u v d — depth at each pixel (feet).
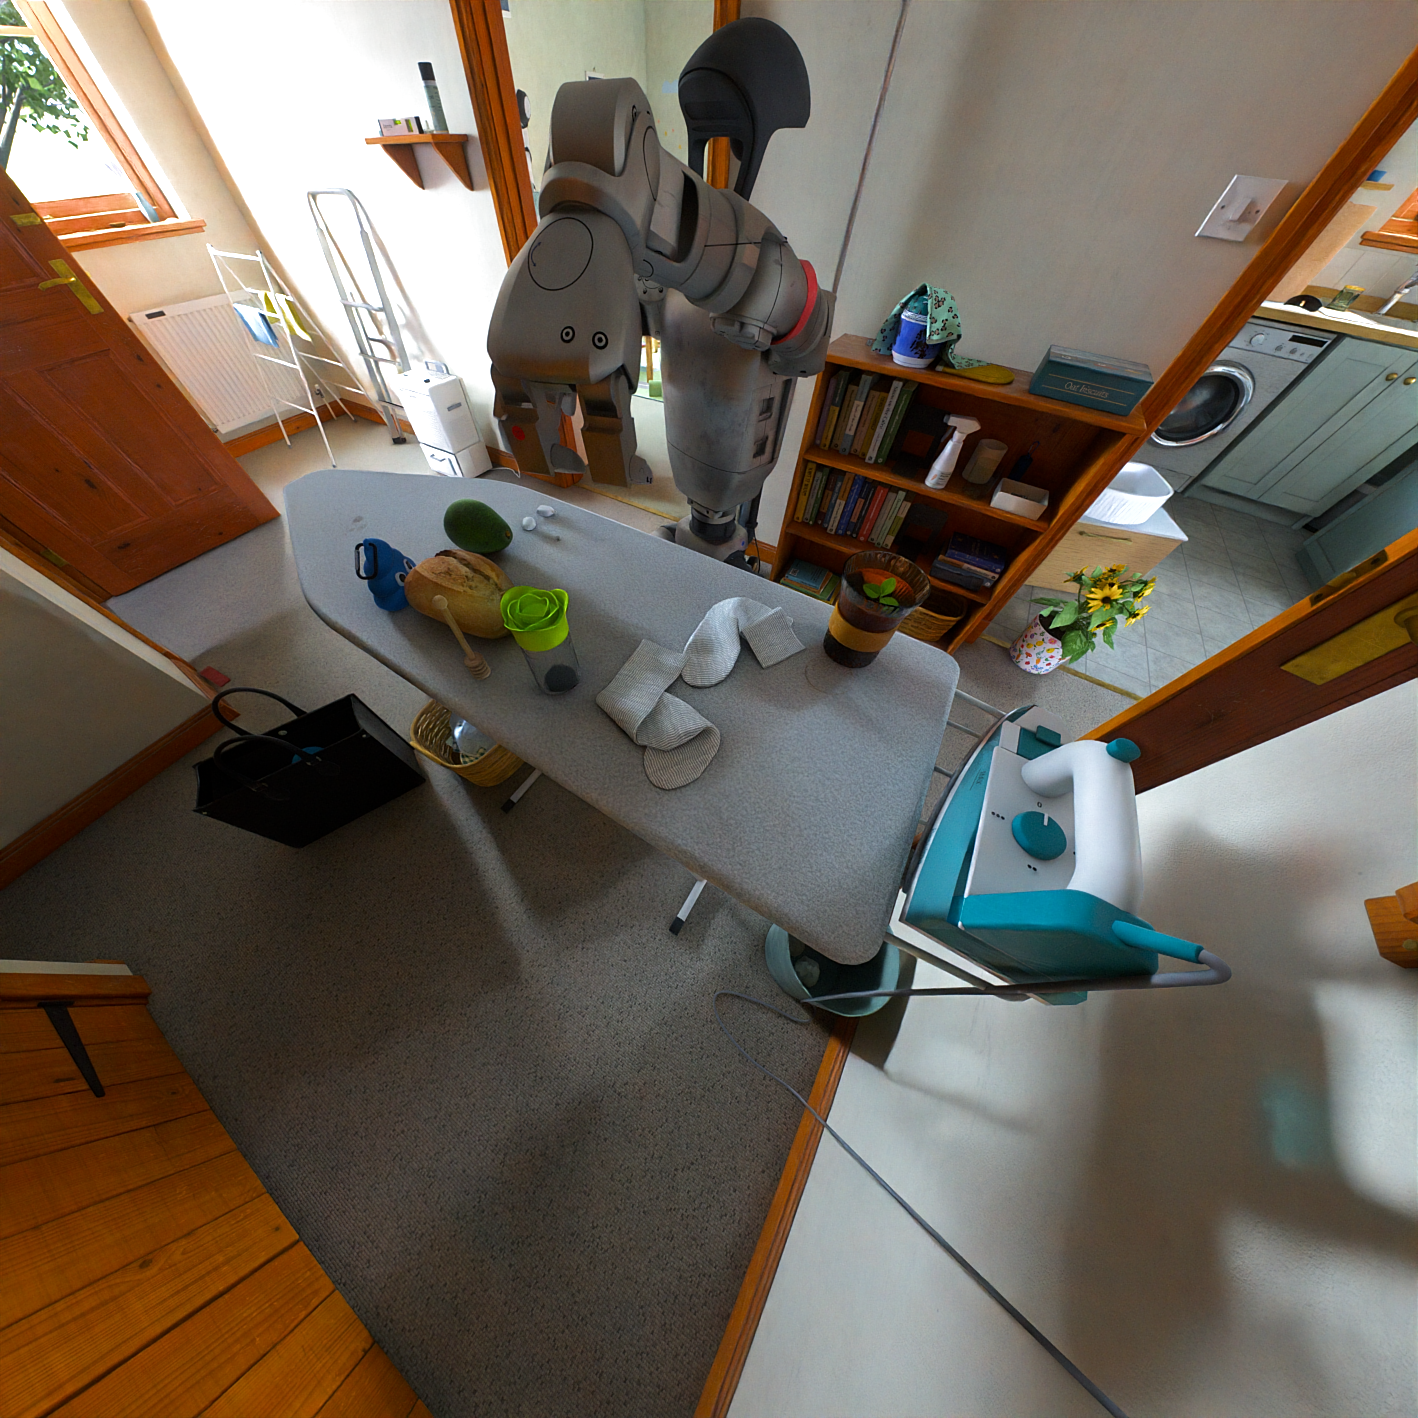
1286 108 2.099
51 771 3.560
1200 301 2.736
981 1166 1.446
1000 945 0.855
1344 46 1.896
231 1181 2.419
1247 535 7.377
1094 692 5.104
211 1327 1.792
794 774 1.275
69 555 5.282
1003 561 4.284
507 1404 2.092
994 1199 1.333
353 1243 2.428
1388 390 5.885
